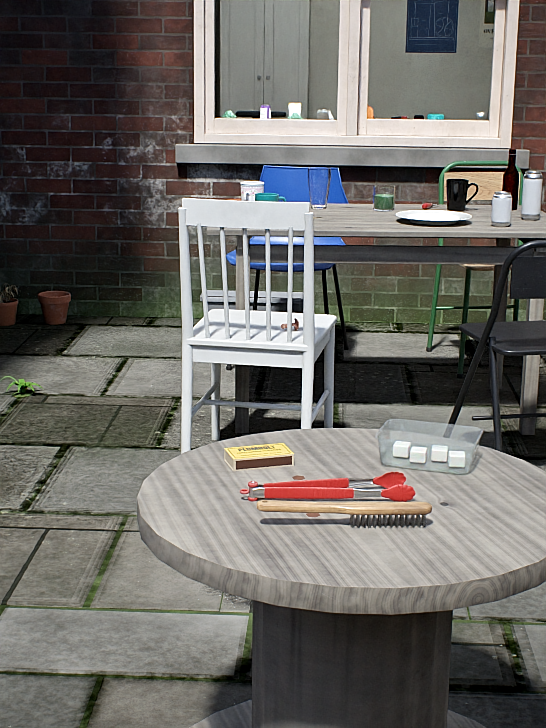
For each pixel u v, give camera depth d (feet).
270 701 6.587
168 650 8.986
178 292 19.719
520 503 6.514
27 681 8.526
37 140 19.219
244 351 12.042
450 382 16.223
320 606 5.532
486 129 19.122
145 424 14.279
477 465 7.095
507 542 6.000
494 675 8.687
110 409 14.838
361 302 19.612
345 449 7.345
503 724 8.061
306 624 6.293
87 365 16.839
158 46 18.767
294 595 5.553
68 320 19.532
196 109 19.041
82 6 18.674
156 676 8.638
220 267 19.582
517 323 12.915
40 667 8.716
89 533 11.102
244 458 6.945
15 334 18.552
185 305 11.968
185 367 12.144
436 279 17.448
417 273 19.449
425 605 5.533
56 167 19.311
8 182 19.408
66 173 19.327
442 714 6.671
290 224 11.472
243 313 13.224
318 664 6.322
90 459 13.058
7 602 9.720
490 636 9.259
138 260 19.620
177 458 7.149
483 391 15.823
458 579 5.577
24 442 13.581
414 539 6.022
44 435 13.831
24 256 19.696
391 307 19.607
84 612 9.567
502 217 13.627
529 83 18.632
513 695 8.422
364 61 18.956
